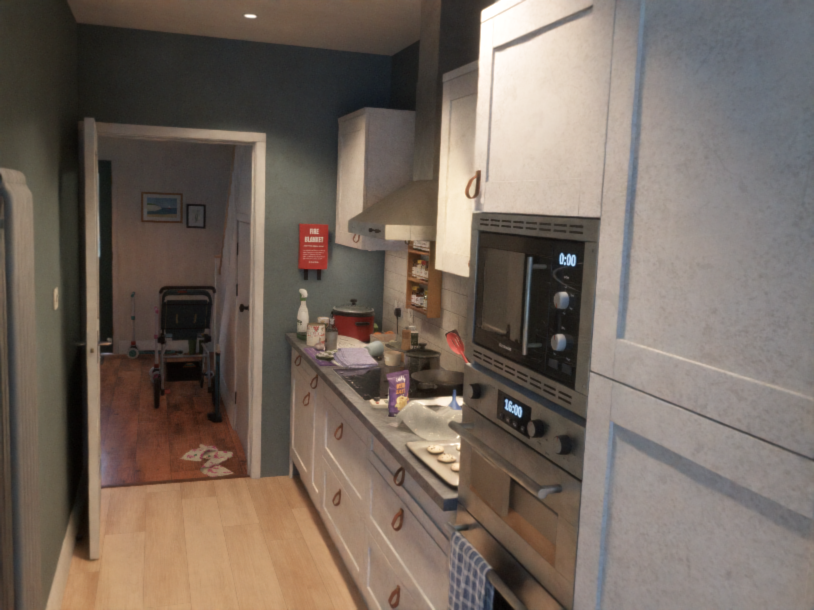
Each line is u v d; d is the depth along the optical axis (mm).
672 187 1211
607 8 1368
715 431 1107
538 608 1618
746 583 1061
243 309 4690
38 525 1898
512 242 1741
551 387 1562
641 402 1275
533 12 1635
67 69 3535
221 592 3245
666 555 1227
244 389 4996
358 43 4211
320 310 4587
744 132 1063
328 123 4455
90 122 3238
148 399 6271
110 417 5725
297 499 4290
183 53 4153
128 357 7860
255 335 4470
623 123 1322
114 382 6794
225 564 3495
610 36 1359
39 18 2671
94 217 3292
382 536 2725
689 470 1174
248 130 4315
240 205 5189
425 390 3174
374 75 4504
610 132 1360
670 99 1215
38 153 2642
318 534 3849
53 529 3016
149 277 8010
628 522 1325
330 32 3966
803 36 966
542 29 1615
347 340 4221
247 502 4220
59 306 3220
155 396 5905
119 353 7995
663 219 1232
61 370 3285
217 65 4217
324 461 3652
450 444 2502
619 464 1350
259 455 4570
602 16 1383
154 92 4132
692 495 1167
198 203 8070
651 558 1264
